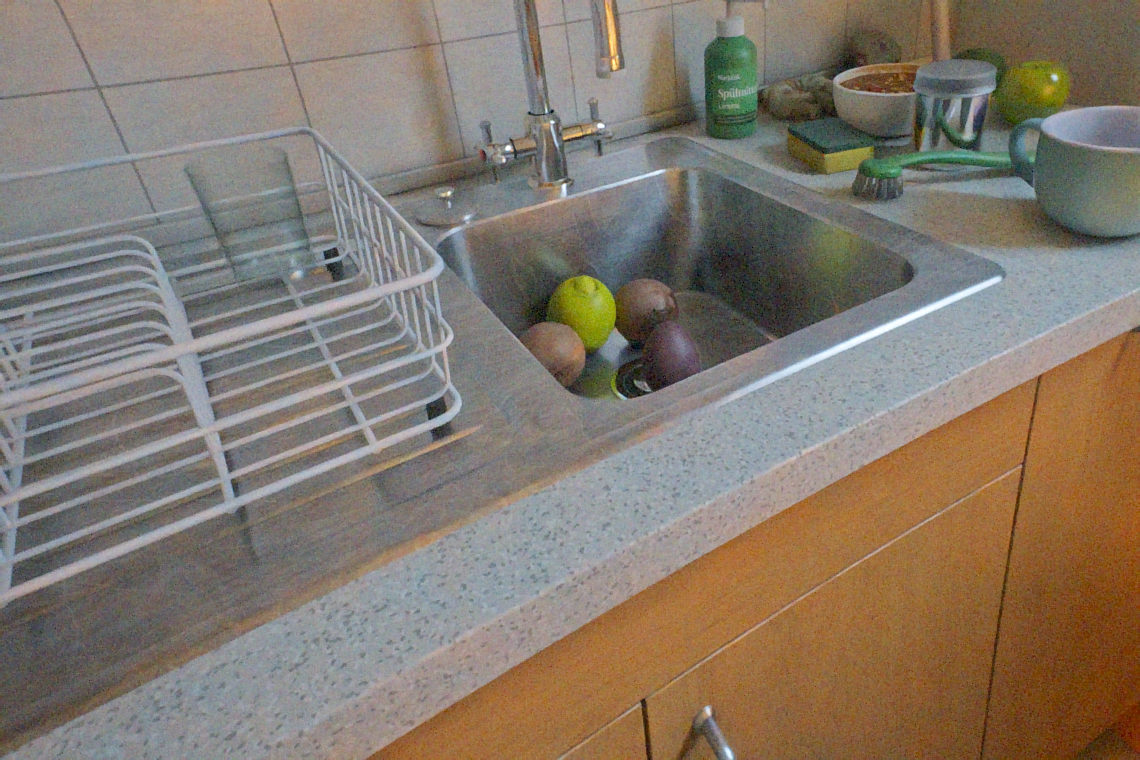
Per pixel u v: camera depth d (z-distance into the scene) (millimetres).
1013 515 761
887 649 724
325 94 838
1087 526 859
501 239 840
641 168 931
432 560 429
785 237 832
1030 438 722
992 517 740
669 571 454
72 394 418
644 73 1028
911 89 964
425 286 699
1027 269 665
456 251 813
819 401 525
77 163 650
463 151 937
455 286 696
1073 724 1054
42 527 484
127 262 783
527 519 449
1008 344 572
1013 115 955
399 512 458
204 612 411
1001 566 787
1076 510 830
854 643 688
